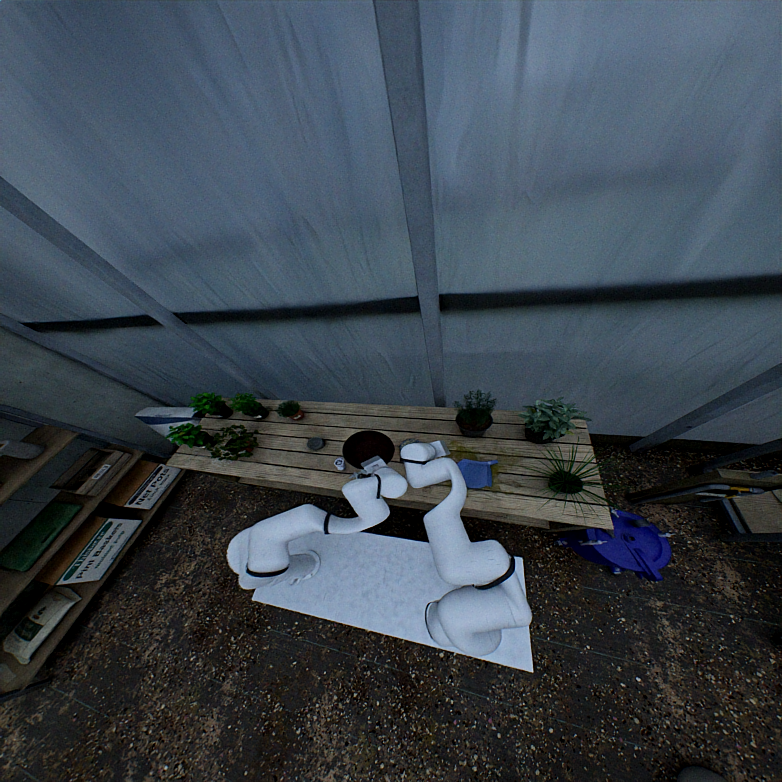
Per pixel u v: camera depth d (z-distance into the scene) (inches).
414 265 31.74
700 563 54.68
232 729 51.78
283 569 24.10
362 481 26.22
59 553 67.14
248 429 63.77
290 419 63.33
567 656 49.83
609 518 38.79
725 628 48.47
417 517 70.65
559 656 50.02
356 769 45.94
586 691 46.77
